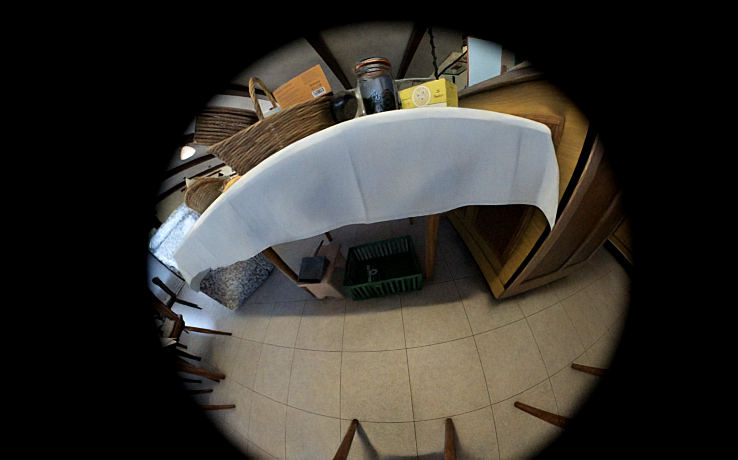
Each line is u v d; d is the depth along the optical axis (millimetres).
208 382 400
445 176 220
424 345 571
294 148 167
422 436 310
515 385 348
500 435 232
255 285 992
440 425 329
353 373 527
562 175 161
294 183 207
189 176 1638
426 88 174
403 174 217
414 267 870
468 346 522
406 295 761
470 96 310
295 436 305
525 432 199
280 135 189
